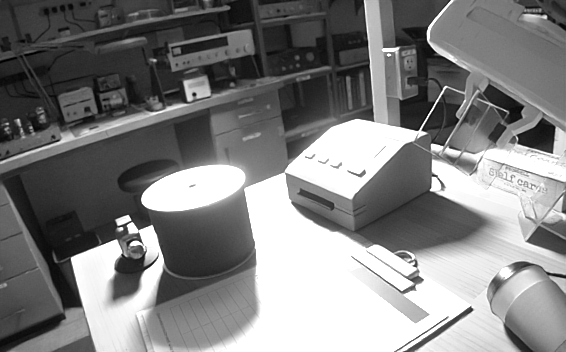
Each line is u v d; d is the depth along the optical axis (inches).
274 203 27.19
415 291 16.62
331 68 96.13
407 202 24.43
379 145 23.31
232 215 19.80
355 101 114.15
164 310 17.87
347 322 15.56
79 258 23.86
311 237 22.42
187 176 22.51
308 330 15.49
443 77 113.09
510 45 12.28
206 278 20.07
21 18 71.54
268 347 14.94
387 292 16.82
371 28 30.51
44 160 59.79
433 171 28.08
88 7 77.46
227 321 16.66
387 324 15.06
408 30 121.35
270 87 78.04
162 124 69.86
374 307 16.10
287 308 16.92
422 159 23.70
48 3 73.66
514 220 20.43
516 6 12.17
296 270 19.42
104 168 90.85
